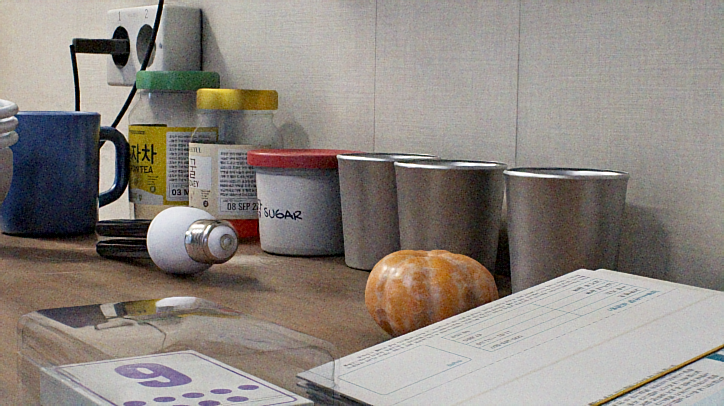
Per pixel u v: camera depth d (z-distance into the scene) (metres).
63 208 0.893
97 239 0.885
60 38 1.303
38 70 1.357
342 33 0.887
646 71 0.661
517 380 0.394
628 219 0.676
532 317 0.455
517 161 0.745
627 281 0.484
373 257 0.746
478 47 0.769
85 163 0.903
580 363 0.402
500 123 0.756
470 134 0.779
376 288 0.522
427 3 0.808
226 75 1.024
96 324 0.569
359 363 0.430
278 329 0.564
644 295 0.464
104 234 0.783
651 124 0.660
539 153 0.730
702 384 0.370
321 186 0.801
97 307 0.613
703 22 0.629
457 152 0.790
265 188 0.813
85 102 1.258
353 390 0.405
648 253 0.665
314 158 0.792
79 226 0.904
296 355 0.510
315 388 0.423
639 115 0.666
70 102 1.289
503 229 0.758
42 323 0.569
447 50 0.793
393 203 0.739
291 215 0.804
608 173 0.658
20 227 0.891
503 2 0.749
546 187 0.611
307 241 0.806
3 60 1.443
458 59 0.785
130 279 0.704
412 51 0.823
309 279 0.715
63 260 0.776
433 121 0.808
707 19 0.627
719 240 0.627
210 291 0.667
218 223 0.685
